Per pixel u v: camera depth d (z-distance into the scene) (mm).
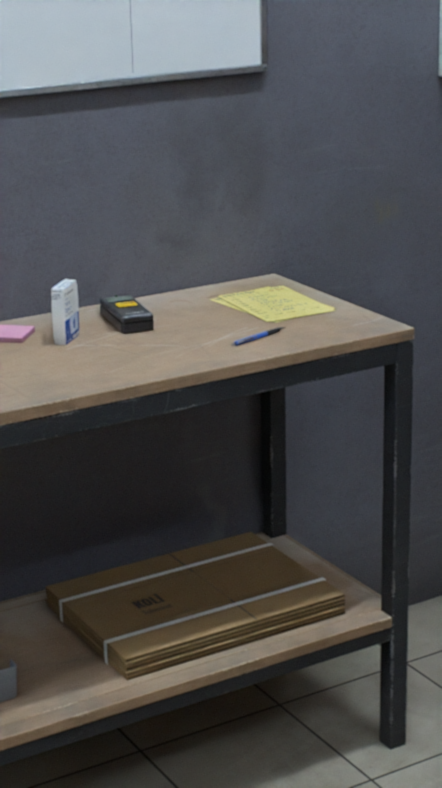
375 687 3301
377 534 3541
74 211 2917
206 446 3226
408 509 2909
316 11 3066
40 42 2772
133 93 2910
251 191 3106
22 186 2848
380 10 3143
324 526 3453
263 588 2999
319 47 3093
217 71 2968
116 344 2739
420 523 3601
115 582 3040
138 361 2642
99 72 2847
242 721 3183
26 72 2774
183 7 2897
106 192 2940
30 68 2776
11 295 2899
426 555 3640
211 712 3220
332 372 2726
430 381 3493
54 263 2926
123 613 2913
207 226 3076
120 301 2881
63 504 3086
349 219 3250
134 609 2928
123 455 3127
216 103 3008
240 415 3248
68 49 2803
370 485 3489
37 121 2827
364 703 3240
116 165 2935
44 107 2826
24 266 2895
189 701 2773
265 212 3137
